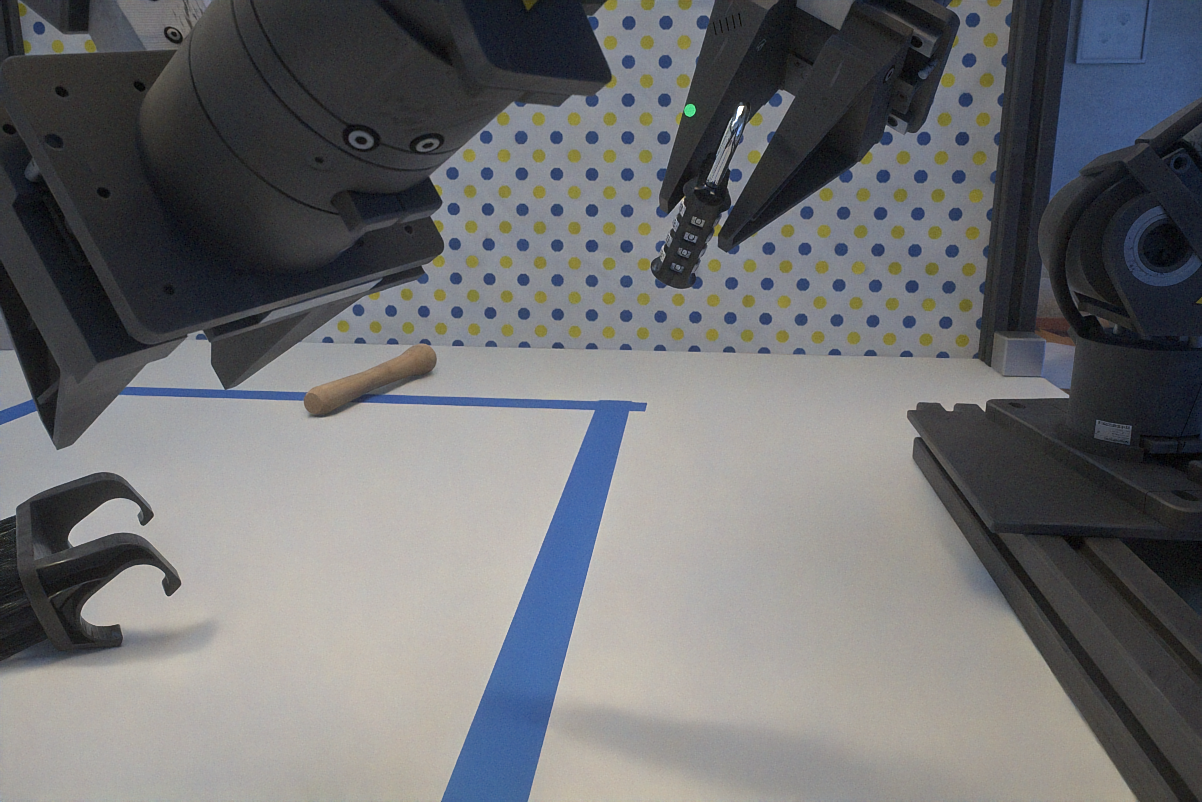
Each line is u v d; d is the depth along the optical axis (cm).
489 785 32.2
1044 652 40.1
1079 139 455.7
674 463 65.3
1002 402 58.8
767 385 87.1
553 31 19.9
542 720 35.8
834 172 44.3
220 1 21.3
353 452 67.4
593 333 102.0
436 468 64.1
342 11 18.8
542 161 98.4
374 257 28.1
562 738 34.8
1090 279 46.4
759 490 60.2
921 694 37.7
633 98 96.0
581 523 54.7
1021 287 93.2
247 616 43.7
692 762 33.4
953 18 39.0
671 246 42.1
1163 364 46.6
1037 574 41.2
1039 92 89.3
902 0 39.5
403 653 40.6
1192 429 47.4
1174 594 37.1
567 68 19.8
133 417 75.9
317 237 24.3
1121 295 45.6
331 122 20.7
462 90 20.1
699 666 39.7
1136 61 442.1
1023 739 34.8
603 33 94.9
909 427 74.0
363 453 67.2
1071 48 446.8
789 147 40.7
